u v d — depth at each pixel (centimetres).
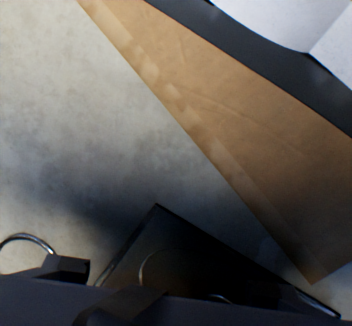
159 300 22.5
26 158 33.8
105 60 31.3
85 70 31.8
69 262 27.5
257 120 29.5
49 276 26.3
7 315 20.8
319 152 28.9
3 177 34.5
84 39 31.5
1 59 33.1
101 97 31.8
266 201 30.1
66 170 33.2
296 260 30.1
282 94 28.9
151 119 31.2
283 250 30.3
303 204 29.6
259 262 30.9
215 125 30.2
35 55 32.5
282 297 26.0
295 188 29.6
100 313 16.5
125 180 32.3
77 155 32.9
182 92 30.4
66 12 31.5
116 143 32.0
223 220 31.1
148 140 31.5
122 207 32.7
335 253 29.5
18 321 20.6
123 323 16.3
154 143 31.4
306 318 22.0
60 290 22.6
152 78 30.7
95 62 31.5
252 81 29.2
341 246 29.4
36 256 34.9
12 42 32.7
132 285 23.3
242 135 29.9
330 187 29.1
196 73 30.0
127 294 21.4
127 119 31.6
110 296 20.7
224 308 22.3
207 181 30.9
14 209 34.7
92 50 31.4
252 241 30.8
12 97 33.4
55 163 33.4
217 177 30.7
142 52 30.6
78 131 32.6
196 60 29.8
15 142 33.9
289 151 29.3
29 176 34.0
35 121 33.2
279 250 30.5
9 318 20.7
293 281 30.6
